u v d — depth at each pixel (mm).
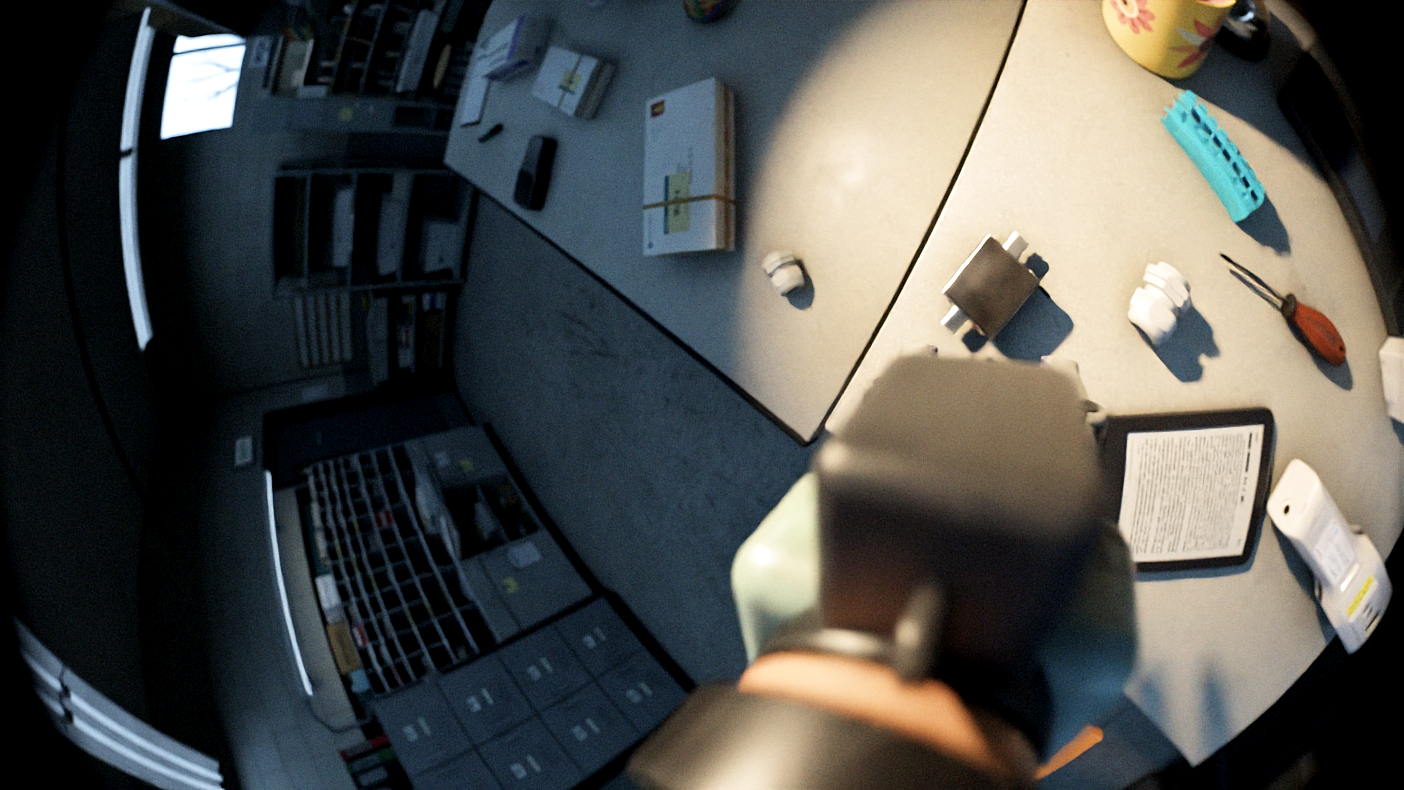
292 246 2198
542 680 1785
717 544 1794
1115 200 155
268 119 1157
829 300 422
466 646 2101
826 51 348
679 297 558
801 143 400
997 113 192
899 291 382
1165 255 138
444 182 2996
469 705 1501
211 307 1755
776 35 378
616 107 573
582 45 603
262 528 1727
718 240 454
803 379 460
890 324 284
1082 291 187
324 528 1886
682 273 547
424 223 2999
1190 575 138
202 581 1153
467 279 3284
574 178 671
